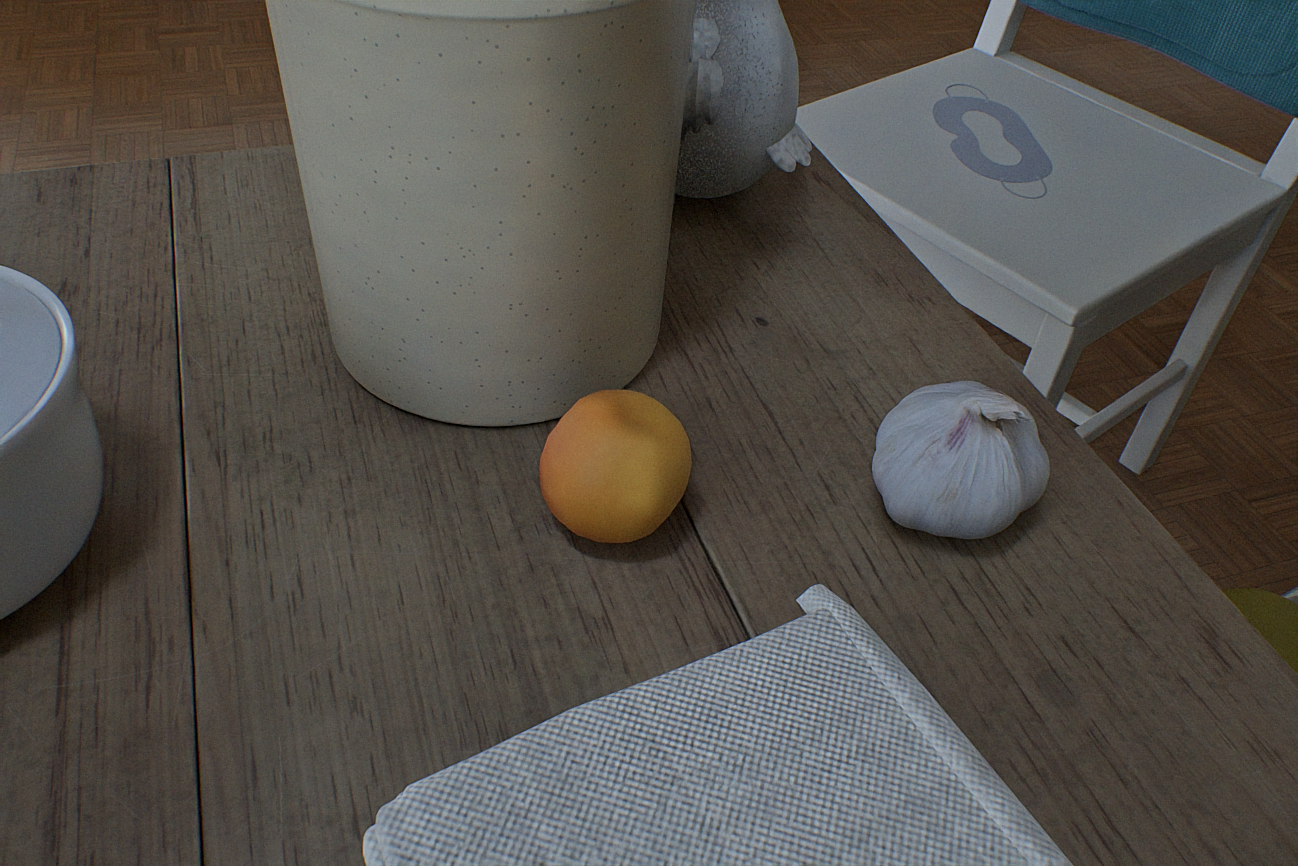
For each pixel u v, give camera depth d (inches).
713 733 7.07
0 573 10.05
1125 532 12.92
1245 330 67.07
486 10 9.66
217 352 14.34
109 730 10.19
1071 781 10.41
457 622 11.35
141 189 17.18
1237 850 9.99
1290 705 11.23
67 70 82.99
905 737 7.17
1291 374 64.01
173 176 17.53
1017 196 42.33
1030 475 11.98
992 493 11.59
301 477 12.75
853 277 16.58
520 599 11.62
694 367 14.72
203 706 10.43
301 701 10.54
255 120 78.98
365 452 13.12
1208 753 10.74
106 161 73.47
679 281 16.21
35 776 9.80
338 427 13.42
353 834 9.59
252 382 13.94
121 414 13.35
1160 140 46.75
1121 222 41.35
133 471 12.66
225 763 10.01
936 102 48.08
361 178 11.31
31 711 10.28
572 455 11.22
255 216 16.81
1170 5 46.02
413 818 6.53
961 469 11.60
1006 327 40.33
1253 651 11.72
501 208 11.26
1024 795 10.27
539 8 9.75
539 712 10.61
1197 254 42.35
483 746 10.30
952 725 7.23
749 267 16.61
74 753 9.99
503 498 12.70
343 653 10.98
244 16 92.37
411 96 10.39
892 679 7.45
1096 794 10.33
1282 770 10.65
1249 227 44.73
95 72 83.03
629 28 10.52
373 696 10.63
